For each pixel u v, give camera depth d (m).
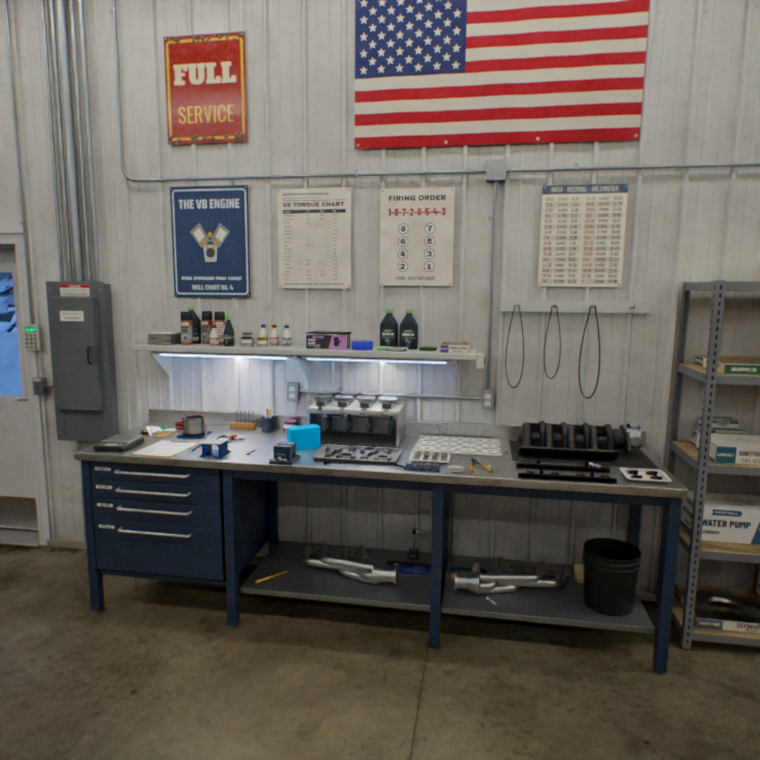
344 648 3.009
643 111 3.118
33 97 3.719
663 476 2.797
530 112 3.209
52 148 3.673
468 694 2.674
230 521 3.093
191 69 3.499
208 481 3.077
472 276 3.414
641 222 3.217
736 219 3.135
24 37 3.671
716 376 2.798
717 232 3.160
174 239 3.672
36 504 4.147
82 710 2.553
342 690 2.694
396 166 3.395
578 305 3.300
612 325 3.319
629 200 3.211
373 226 3.470
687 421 3.327
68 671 2.812
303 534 3.839
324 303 3.589
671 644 3.065
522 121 3.220
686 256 3.203
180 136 3.570
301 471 2.939
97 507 3.216
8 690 2.676
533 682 2.759
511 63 3.177
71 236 3.814
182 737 2.404
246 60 3.456
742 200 3.117
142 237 3.731
